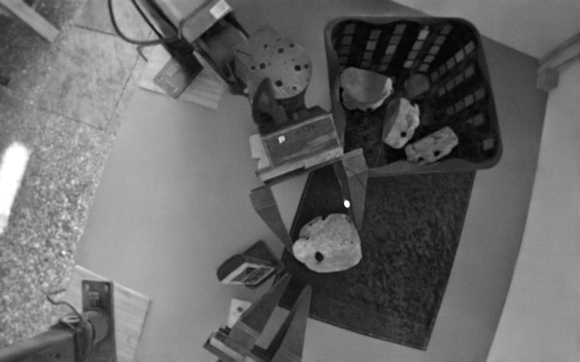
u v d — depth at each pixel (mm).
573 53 602
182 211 668
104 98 1461
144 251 658
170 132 686
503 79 705
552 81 668
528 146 687
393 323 640
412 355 636
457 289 651
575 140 577
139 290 649
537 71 707
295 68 304
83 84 1469
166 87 677
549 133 665
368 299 645
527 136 690
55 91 1466
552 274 539
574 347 441
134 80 1470
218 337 325
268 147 291
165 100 695
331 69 509
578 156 558
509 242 662
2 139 1447
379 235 660
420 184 672
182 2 336
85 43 1495
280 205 670
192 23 344
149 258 657
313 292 647
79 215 1402
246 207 669
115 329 629
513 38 683
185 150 682
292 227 661
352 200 385
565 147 601
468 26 523
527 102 699
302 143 295
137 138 685
